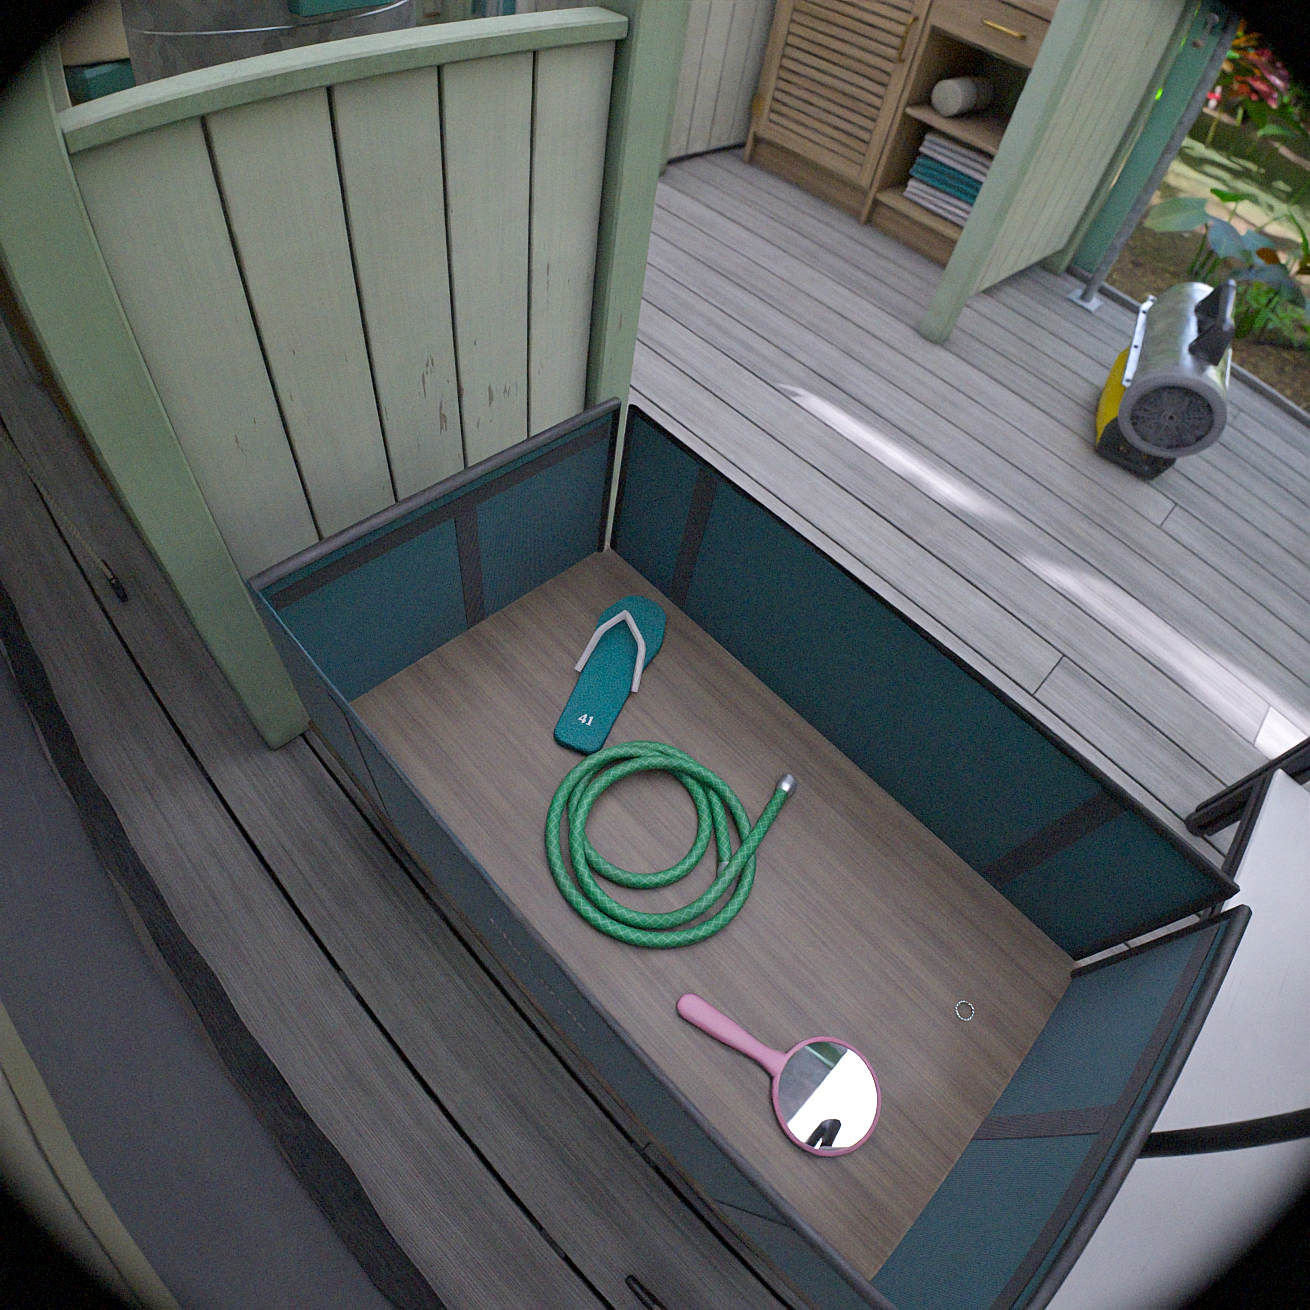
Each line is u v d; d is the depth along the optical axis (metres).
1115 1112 0.538
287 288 0.669
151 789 1.034
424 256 0.754
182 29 0.599
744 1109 0.709
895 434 1.756
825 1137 0.692
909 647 0.770
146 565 1.255
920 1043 0.765
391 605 0.837
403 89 0.613
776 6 2.175
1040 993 0.811
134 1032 0.605
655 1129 0.654
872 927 0.833
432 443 0.949
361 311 0.752
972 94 2.073
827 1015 0.772
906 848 0.895
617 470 1.269
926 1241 0.612
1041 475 1.751
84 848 0.828
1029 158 1.615
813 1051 0.739
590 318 1.004
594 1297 0.768
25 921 0.549
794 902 0.839
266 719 1.032
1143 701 1.387
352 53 0.551
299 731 1.108
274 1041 0.876
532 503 0.903
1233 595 1.611
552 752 0.905
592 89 0.751
